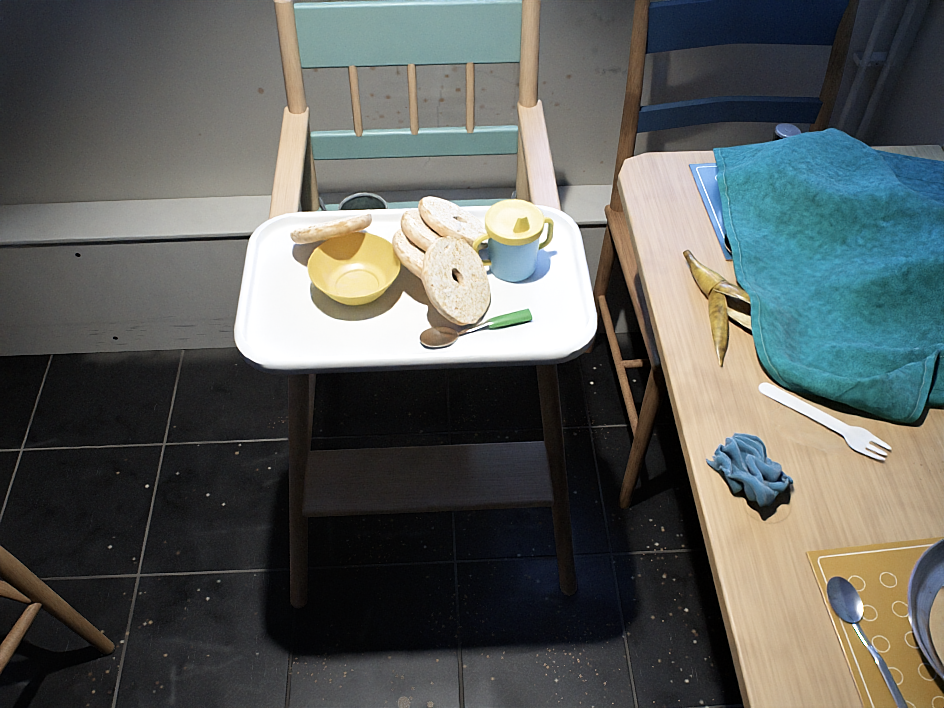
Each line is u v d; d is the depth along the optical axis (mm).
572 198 1871
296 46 1321
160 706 1544
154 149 1771
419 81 1688
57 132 1727
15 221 1818
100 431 1920
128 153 1775
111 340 2033
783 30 1510
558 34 1628
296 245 1187
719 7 1469
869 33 1657
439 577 1706
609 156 1848
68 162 1782
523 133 1364
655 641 1626
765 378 1065
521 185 1510
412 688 1569
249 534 1763
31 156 1766
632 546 1750
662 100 1749
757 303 1091
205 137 1757
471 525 1779
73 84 1649
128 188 1841
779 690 825
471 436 1917
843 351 1068
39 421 1935
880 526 936
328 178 1852
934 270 1090
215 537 1758
